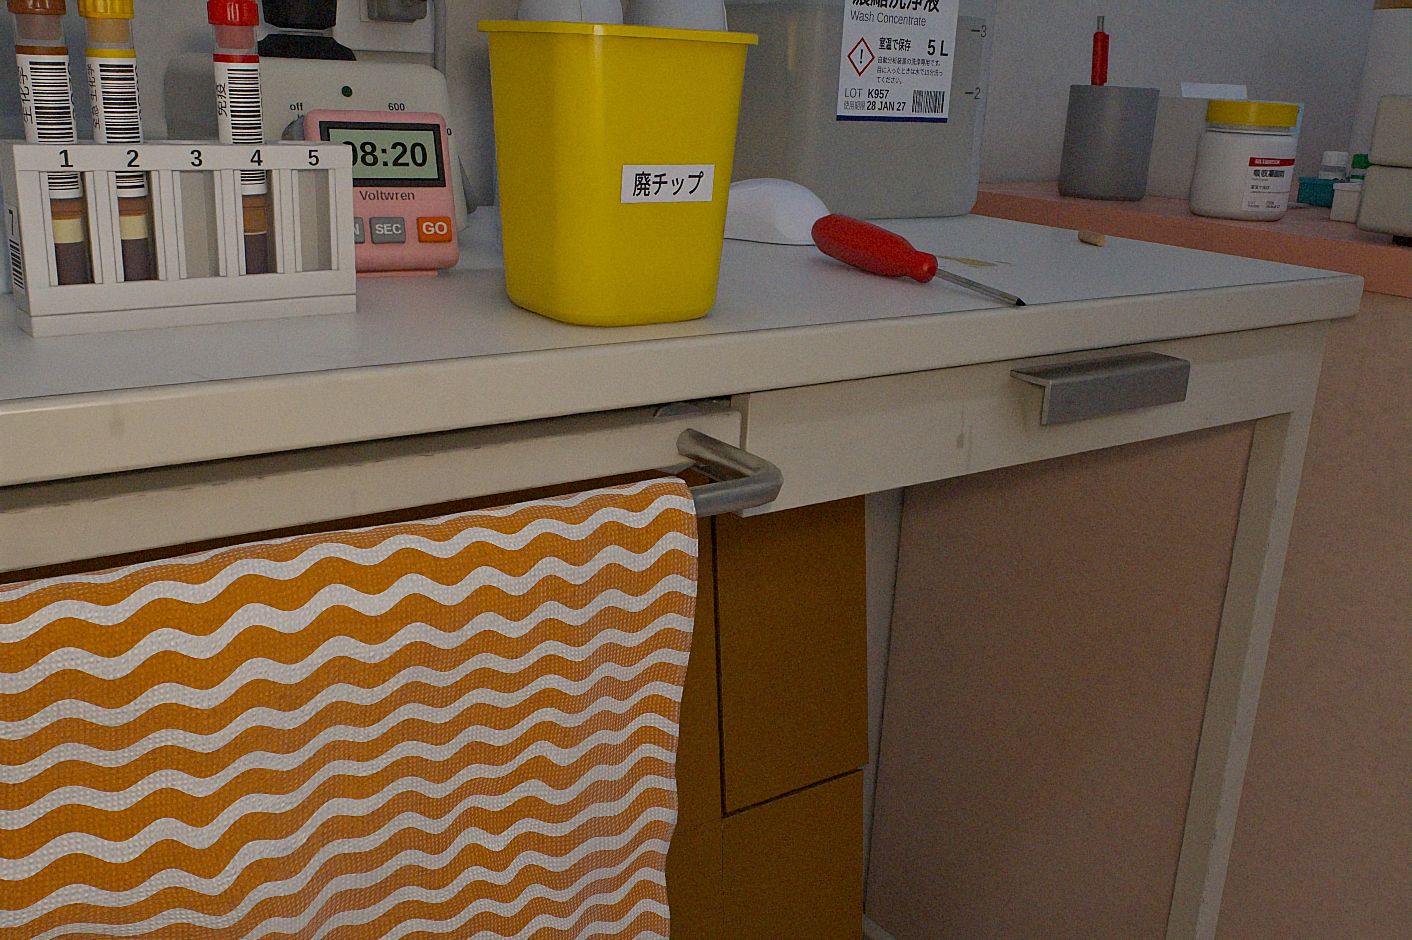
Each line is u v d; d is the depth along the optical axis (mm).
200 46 806
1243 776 914
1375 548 901
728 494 469
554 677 434
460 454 481
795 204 802
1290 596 958
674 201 523
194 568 363
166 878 366
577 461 512
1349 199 1010
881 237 694
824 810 1164
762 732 1109
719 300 604
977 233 913
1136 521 1058
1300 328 793
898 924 1367
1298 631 956
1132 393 669
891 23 915
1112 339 670
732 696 1085
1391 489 887
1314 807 965
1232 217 988
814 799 1154
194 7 799
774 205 800
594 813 462
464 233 784
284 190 503
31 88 445
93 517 412
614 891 484
